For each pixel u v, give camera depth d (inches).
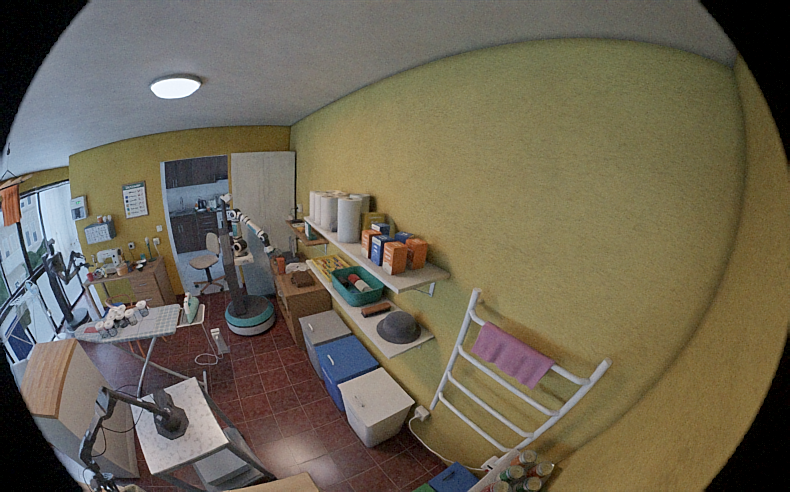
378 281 52.84
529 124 21.98
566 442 19.97
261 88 42.87
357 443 51.84
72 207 40.38
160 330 40.16
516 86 21.56
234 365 70.87
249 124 91.72
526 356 22.67
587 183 18.45
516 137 23.78
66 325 32.76
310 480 20.04
